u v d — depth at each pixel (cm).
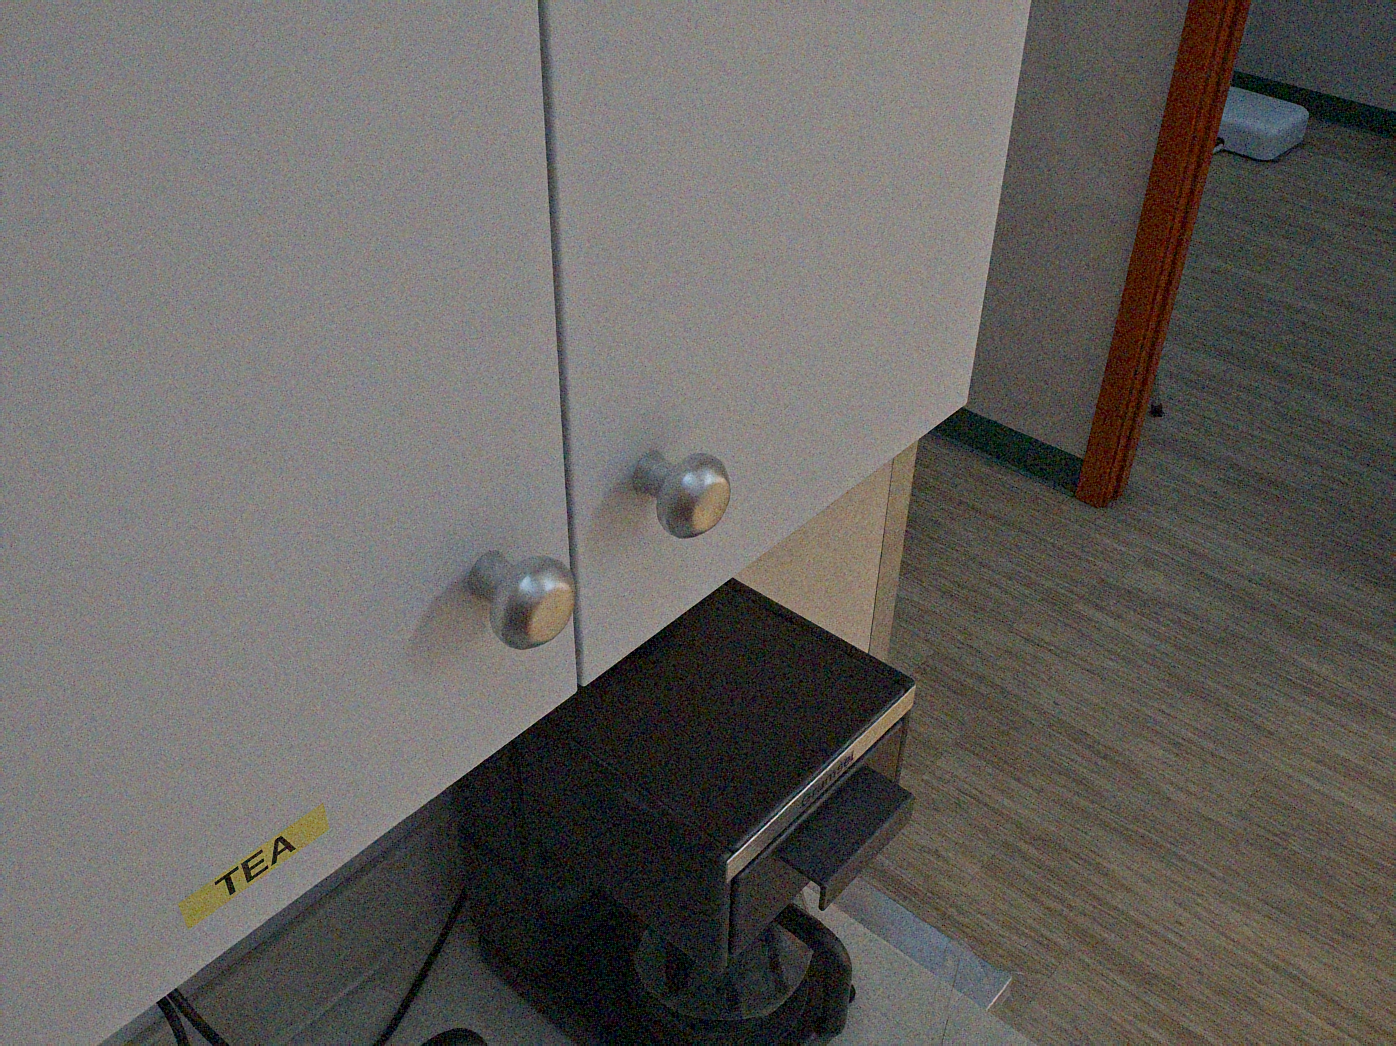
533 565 43.5
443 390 40.4
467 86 36.1
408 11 33.6
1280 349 363.2
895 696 80.0
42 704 33.9
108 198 29.5
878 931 157.5
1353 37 487.5
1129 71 251.1
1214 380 349.1
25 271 28.8
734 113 45.6
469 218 38.3
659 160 43.6
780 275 52.2
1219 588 280.4
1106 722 248.4
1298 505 304.8
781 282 52.4
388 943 102.7
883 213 56.3
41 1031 38.6
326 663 41.5
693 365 50.2
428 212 37.0
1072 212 273.4
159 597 35.4
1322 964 206.4
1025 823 228.8
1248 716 250.1
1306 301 386.4
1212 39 236.3
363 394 38.0
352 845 46.4
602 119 40.8
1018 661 261.5
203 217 31.6
